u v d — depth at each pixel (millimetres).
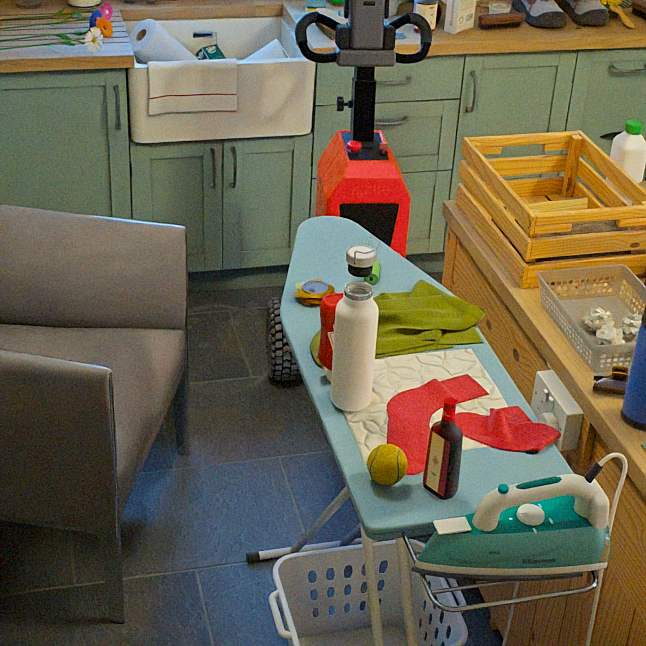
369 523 1863
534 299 2512
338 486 3342
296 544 2996
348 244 2640
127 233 3043
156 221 3953
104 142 3768
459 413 2117
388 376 2209
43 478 2647
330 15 3842
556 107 4085
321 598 2823
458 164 4108
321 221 2728
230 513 3226
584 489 1772
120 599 2828
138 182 3857
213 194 3944
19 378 2519
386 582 2851
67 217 3070
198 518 3203
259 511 3238
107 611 2903
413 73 3892
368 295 1998
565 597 2441
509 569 1779
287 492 3311
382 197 3292
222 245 4059
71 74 3623
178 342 3151
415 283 2507
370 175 3260
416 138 4026
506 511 1802
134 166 3826
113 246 3033
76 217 3071
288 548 3085
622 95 4133
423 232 4226
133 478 2782
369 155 3313
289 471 3388
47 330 3062
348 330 2017
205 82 3702
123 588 2971
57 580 2984
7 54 3553
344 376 2066
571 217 2485
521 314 2487
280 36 4124
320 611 2838
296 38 3316
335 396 2100
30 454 2615
